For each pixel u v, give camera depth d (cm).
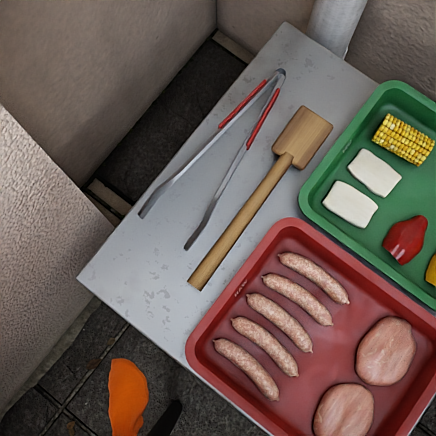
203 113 134.7
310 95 87.7
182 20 120.2
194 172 85.3
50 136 103.0
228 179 83.0
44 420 119.8
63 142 108.9
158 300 81.1
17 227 69.0
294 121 82.1
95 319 124.3
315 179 80.5
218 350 77.1
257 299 78.1
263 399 77.5
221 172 85.2
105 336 123.4
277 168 81.0
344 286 80.7
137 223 83.7
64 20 84.0
